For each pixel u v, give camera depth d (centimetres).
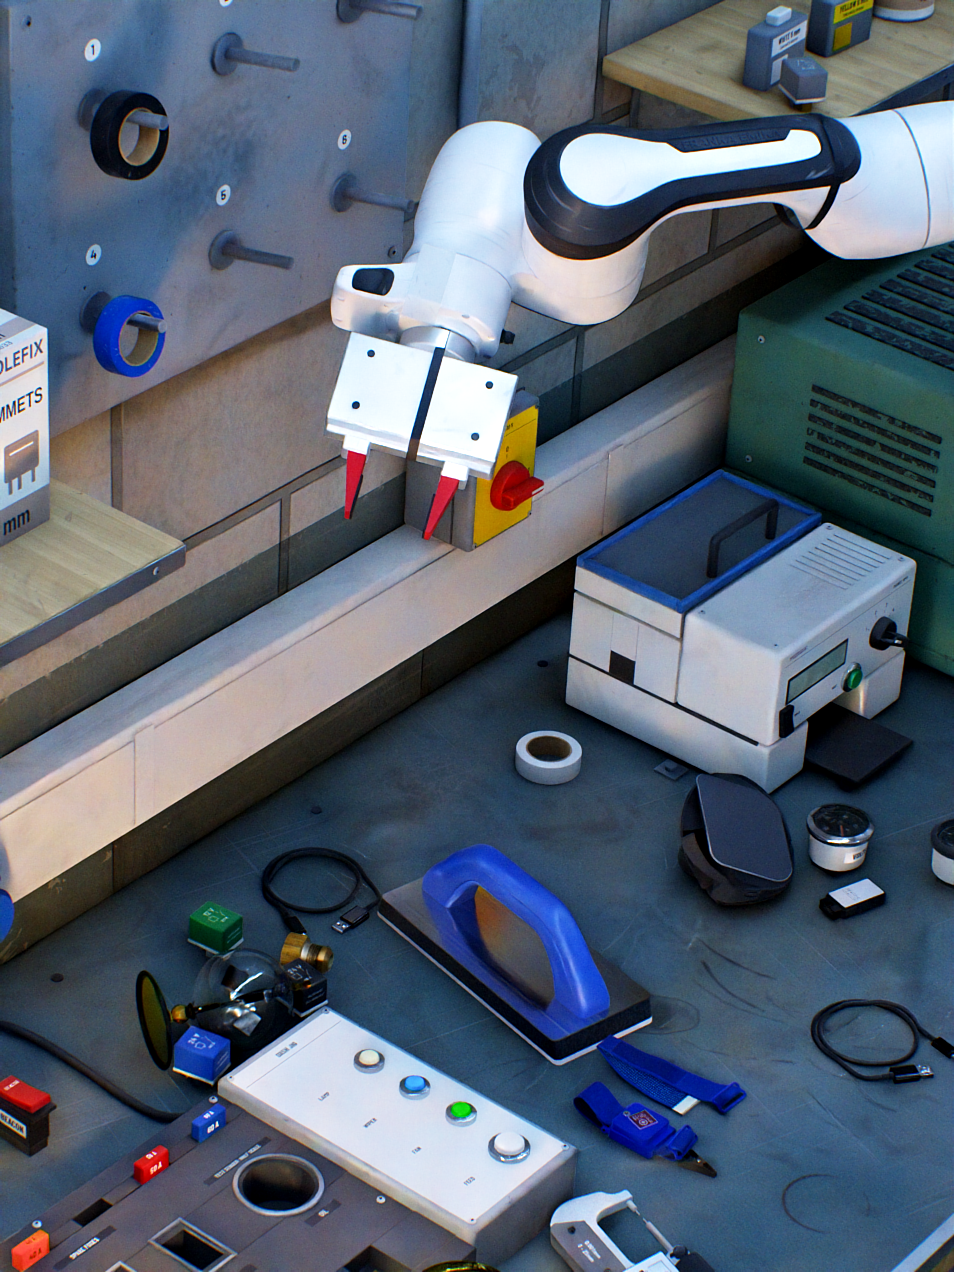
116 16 251.0
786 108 298.4
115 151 249.4
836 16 305.8
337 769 311.9
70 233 256.1
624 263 265.1
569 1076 278.6
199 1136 262.6
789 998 288.3
